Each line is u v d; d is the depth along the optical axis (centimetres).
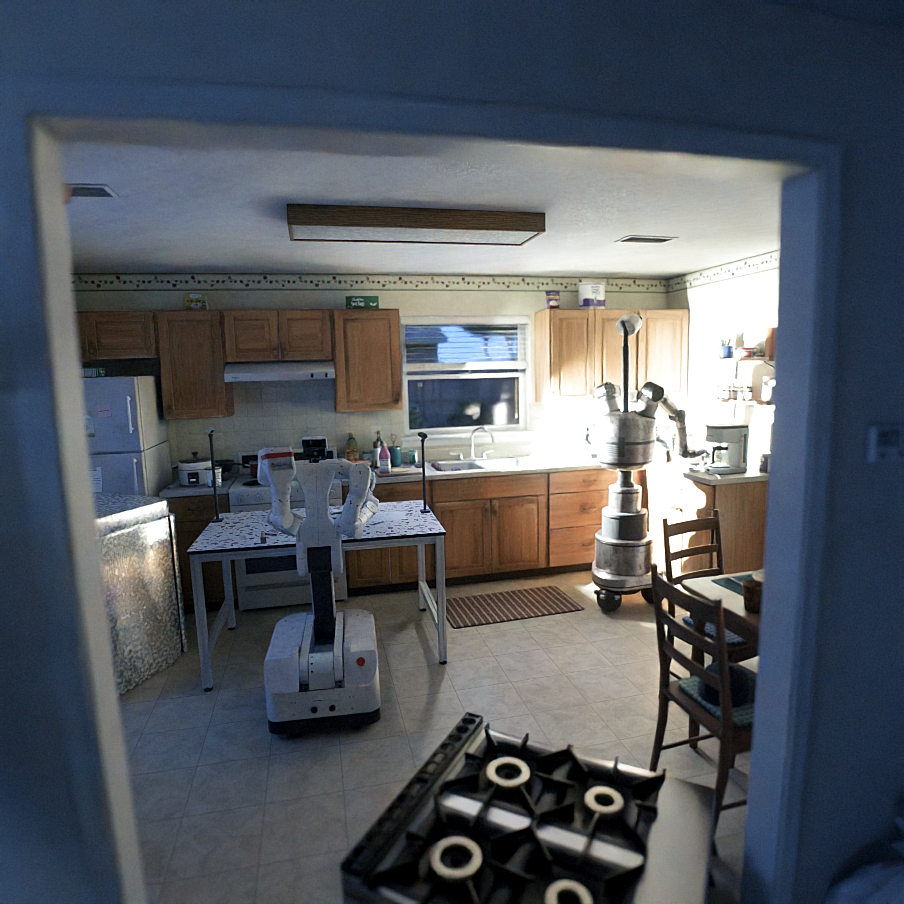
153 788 232.1
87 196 240.0
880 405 142.9
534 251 389.7
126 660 302.4
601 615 390.5
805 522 141.5
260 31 100.8
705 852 159.8
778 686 151.9
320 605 297.4
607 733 262.7
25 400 98.5
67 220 277.0
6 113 92.7
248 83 101.5
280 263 407.1
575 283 498.3
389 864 159.5
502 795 188.9
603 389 400.4
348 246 359.6
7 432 99.6
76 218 274.4
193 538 394.6
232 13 99.4
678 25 118.4
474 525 440.3
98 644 112.6
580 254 403.2
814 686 149.5
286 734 267.9
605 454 387.7
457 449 490.5
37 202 96.3
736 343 437.7
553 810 175.0
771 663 154.1
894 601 152.4
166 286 425.4
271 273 441.2
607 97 116.9
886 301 139.4
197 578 297.4
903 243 138.6
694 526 287.1
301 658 264.1
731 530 389.6
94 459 361.0
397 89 107.4
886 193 135.6
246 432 451.0
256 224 299.9
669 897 146.1
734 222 318.4
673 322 486.9
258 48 101.1
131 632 305.3
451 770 197.9
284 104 102.3
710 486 384.7
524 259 417.4
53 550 102.8
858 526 146.1
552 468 445.5
